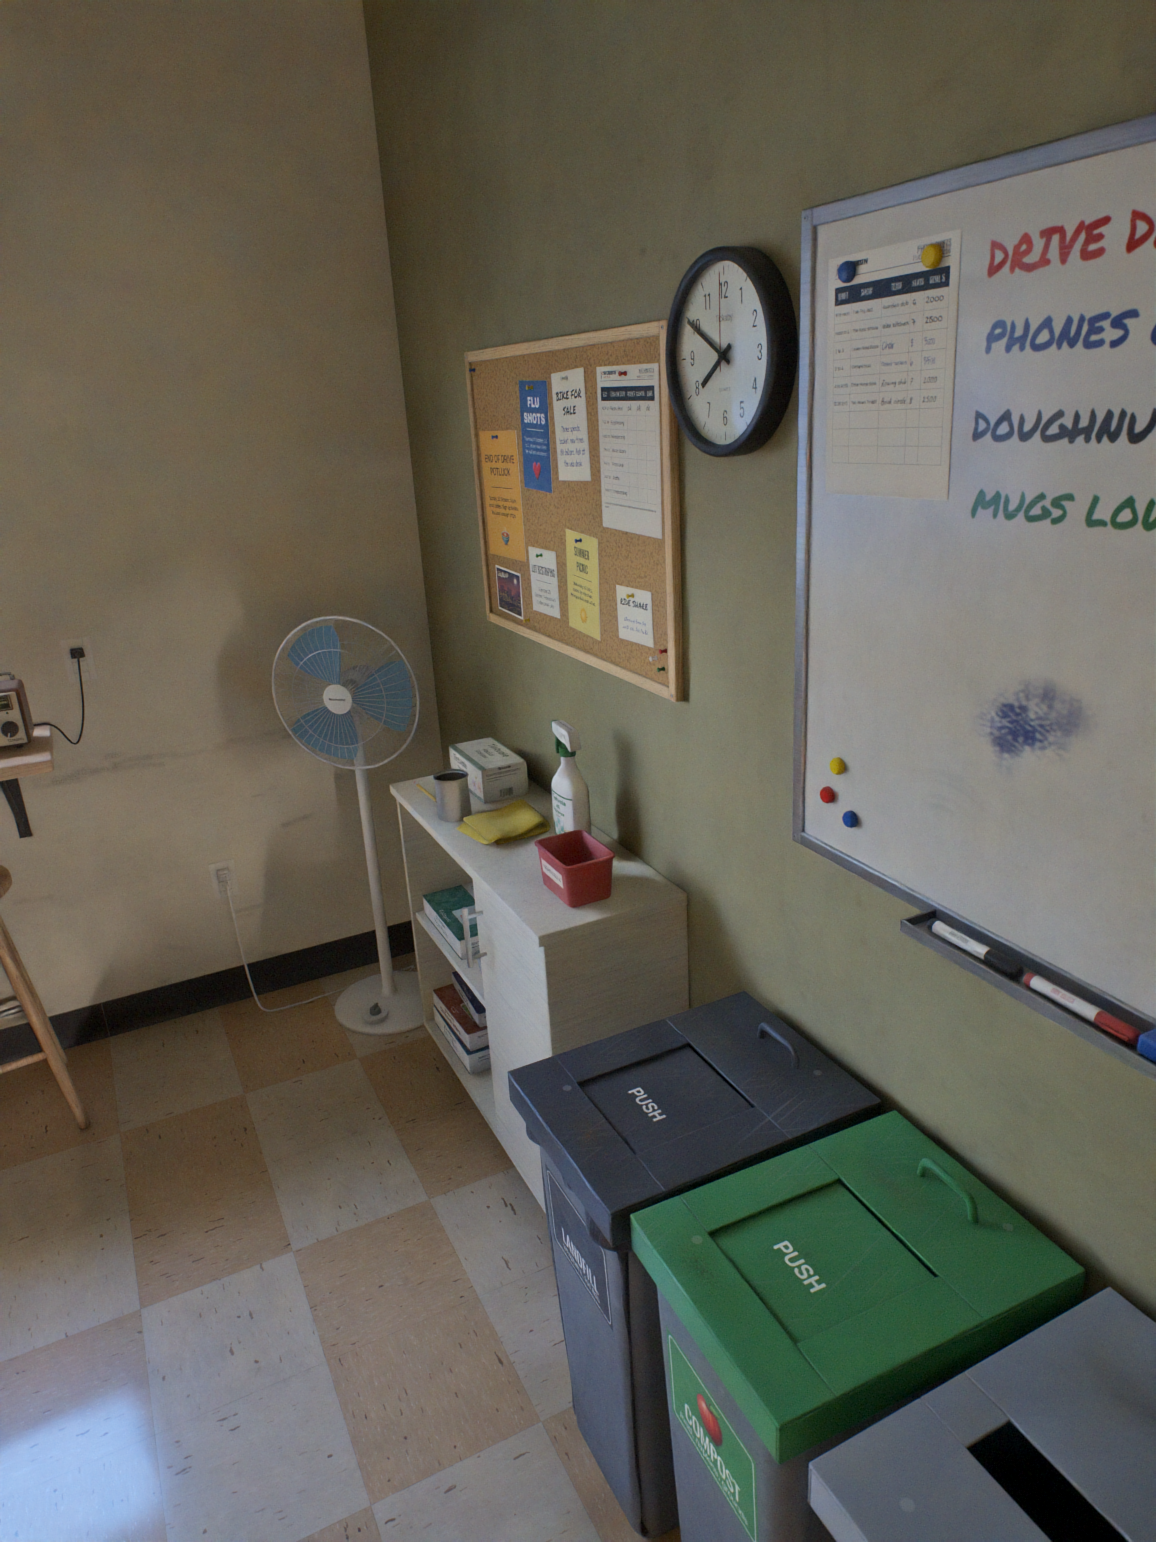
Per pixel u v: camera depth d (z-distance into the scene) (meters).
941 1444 1.009
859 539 1.334
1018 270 1.046
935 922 1.294
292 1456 1.783
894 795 1.371
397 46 2.428
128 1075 2.841
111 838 2.878
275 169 2.595
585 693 2.203
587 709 2.210
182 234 2.546
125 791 2.859
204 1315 2.072
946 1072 1.405
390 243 2.740
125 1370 1.962
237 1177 2.439
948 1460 0.994
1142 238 0.927
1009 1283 1.181
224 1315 2.069
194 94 2.476
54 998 2.933
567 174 1.839
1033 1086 1.266
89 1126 2.645
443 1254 2.185
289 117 2.576
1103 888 1.102
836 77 1.229
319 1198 2.359
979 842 1.250
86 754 2.788
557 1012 1.906
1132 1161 1.154
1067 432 1.033
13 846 2.773
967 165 1.069
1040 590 1.099
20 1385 1.944
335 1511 1.690
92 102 2.394
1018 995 1.156
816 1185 1.341
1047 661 1.109
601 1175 1.379
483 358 2.287
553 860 1.921
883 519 1.288
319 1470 1.757
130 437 2.621
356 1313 2.055
